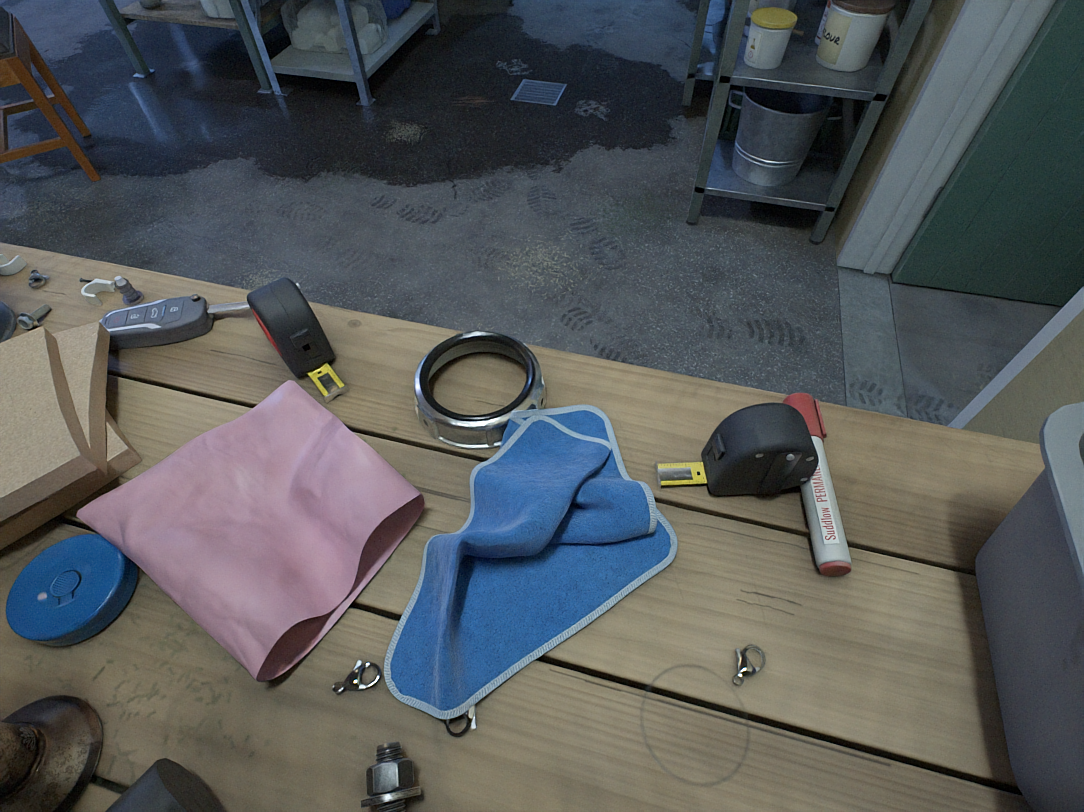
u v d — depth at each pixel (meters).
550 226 1.881
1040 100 1.256
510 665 0.305
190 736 0.287
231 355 0.444
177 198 1.990
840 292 1.683
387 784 0.255
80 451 0.339
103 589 0.315
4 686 0.301
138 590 0.332
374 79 2.537
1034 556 0.277
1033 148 1.334
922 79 1.368
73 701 0.293
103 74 2.592
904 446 0.390
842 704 0.295
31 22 2.980
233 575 0.300
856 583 0.333
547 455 0.376
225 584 0.296
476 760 0.281
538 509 0.317
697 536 0.352
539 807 0.269
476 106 2.380
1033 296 1.630
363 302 1.666
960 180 1.428
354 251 1.807
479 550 0.312
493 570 0.336
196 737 0.287
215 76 2.568
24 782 0.258
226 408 0.413
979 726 0.288
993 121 1.310
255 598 0.292
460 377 0.429
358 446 0.350
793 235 1.848
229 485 0.356
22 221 1.916
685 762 0.280
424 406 0.386
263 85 2.462
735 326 1.600
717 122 1.607
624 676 0.304
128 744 0.285
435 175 2.067
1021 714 0.270
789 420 0.331
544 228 1.874
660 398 0.416
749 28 1.630
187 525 0.327
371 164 2.114
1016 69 1.247
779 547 0.347
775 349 1.547
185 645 0.314
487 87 2.483
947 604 0.326
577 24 2.902
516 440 0.376
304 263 1.773
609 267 1.755
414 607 0.323
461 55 2.683
